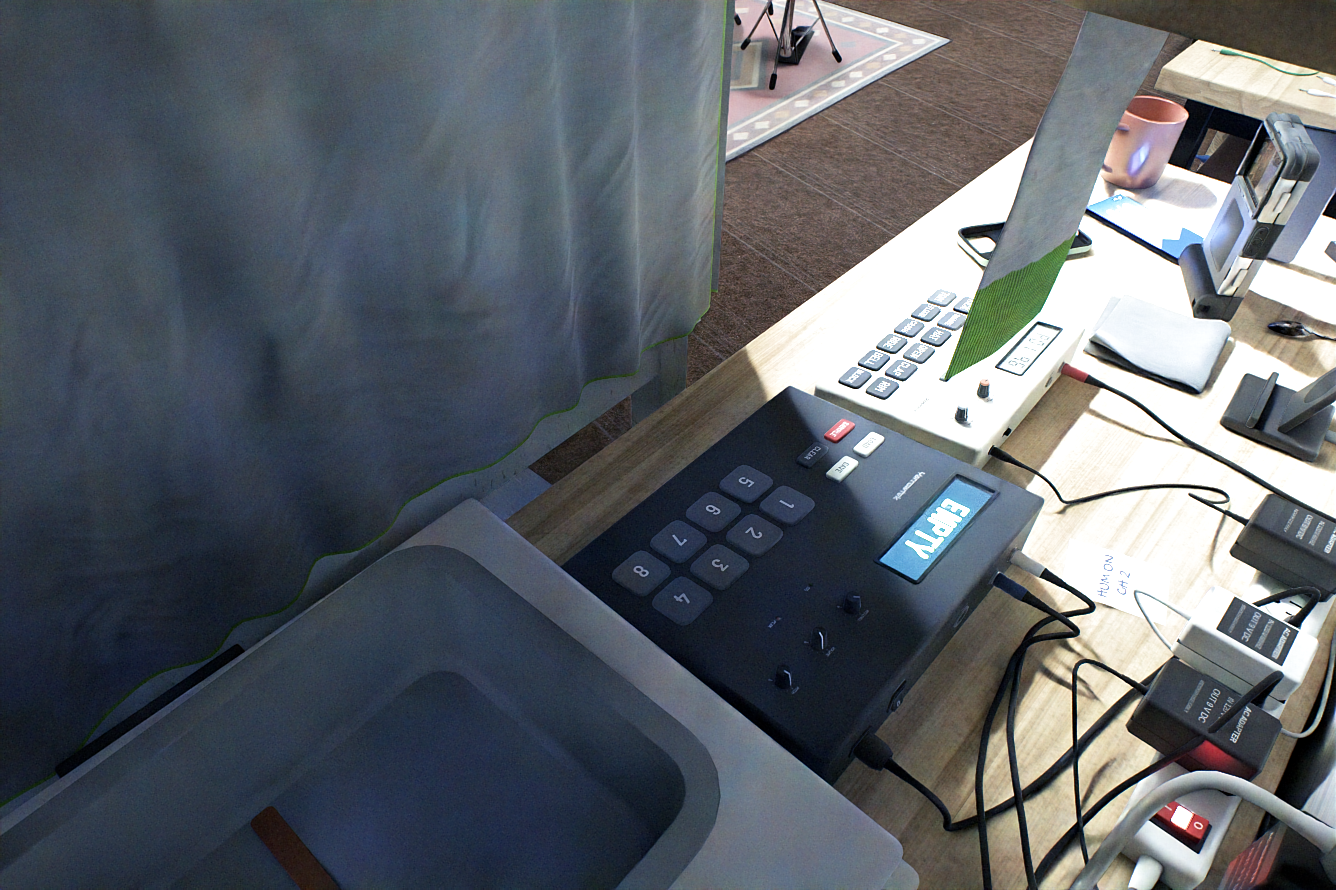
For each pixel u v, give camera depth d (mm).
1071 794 608
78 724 620
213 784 402
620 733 395
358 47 538
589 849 411
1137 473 823
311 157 559
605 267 818
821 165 2813
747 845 416
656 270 885
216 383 580
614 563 682
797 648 610
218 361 579
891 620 621
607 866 406
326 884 396
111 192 473
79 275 477
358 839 413
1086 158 332
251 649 488
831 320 984
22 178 436
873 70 3326
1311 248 1098
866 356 884
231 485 613
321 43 523
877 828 422
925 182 2742
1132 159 1165
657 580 662
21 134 423
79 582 580
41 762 600
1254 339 967
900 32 3597
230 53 484
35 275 468
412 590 449
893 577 651
